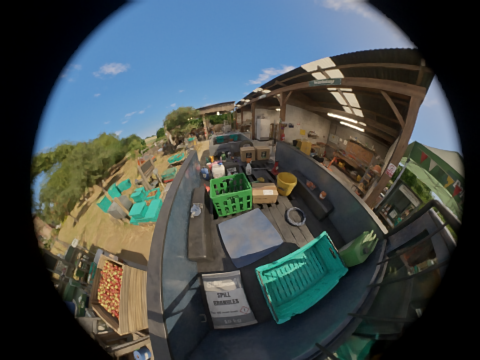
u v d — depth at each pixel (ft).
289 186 3.696
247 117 28.742
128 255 2.152
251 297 1.297
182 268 1.258
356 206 1.698
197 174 4.660
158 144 27.841
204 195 3.412
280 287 1.273
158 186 9.056
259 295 1.329
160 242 1.061
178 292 0.697
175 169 9.530
